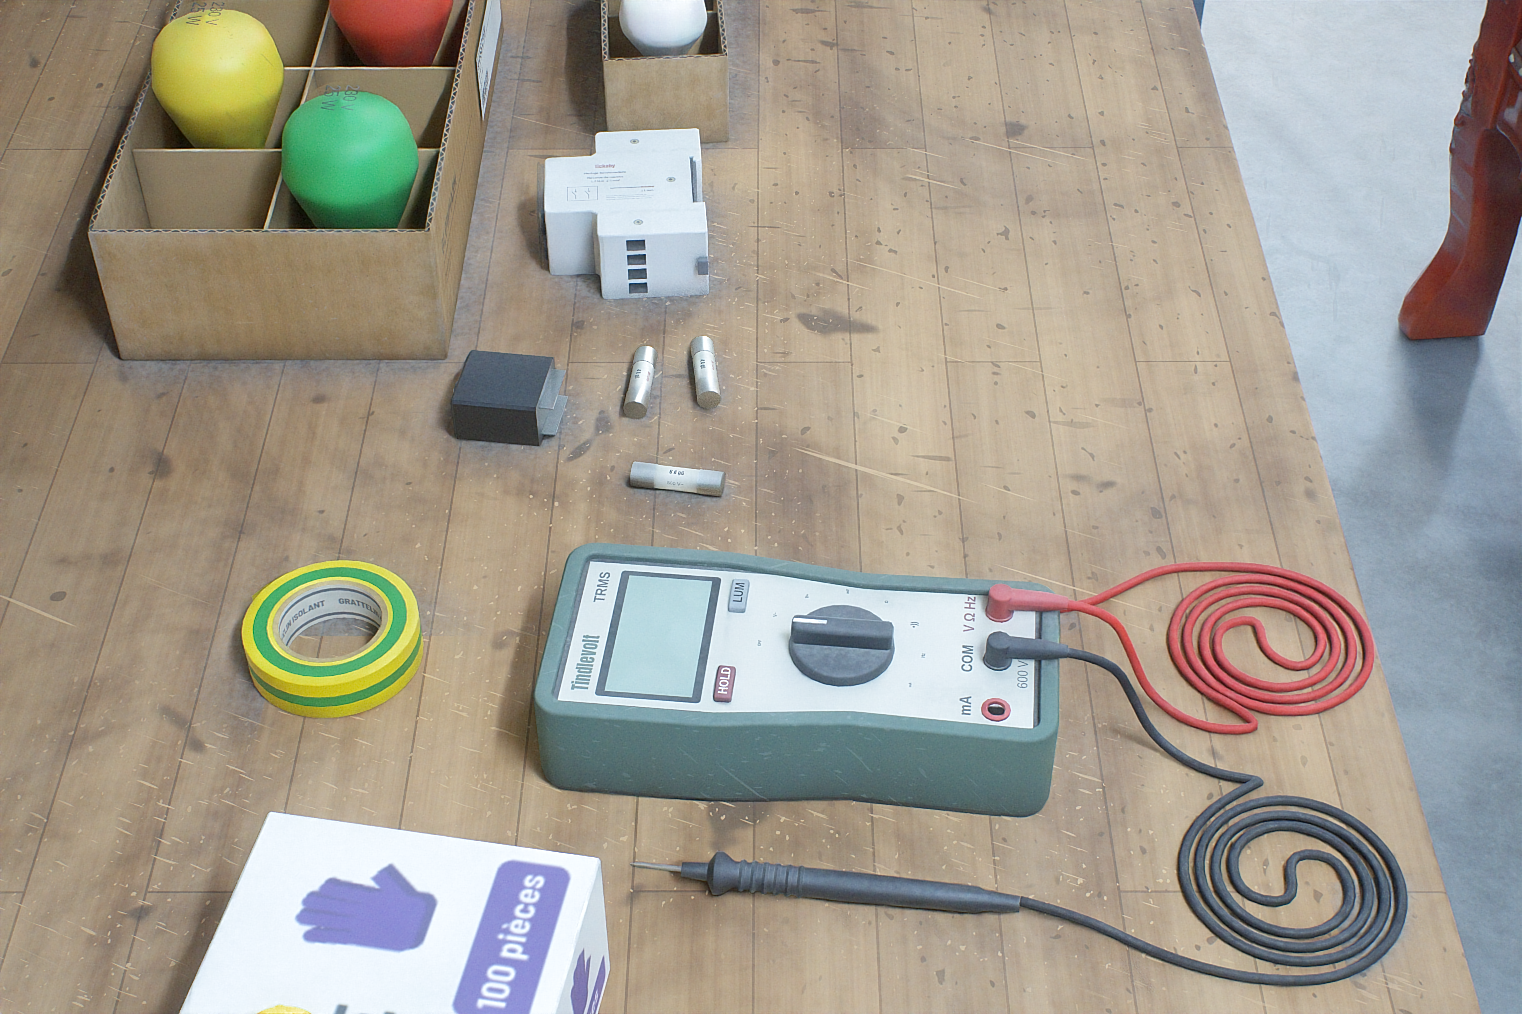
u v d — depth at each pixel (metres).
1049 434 0.917
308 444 0.914
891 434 0.917
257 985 0.643
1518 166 2.252
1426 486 2.225
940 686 0.757
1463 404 2.320
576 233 0.986
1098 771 0.780
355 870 0.674
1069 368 0.949
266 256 0.916
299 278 0.924
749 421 0.924
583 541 0.870
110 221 0.934
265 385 0.943
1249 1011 0.705
